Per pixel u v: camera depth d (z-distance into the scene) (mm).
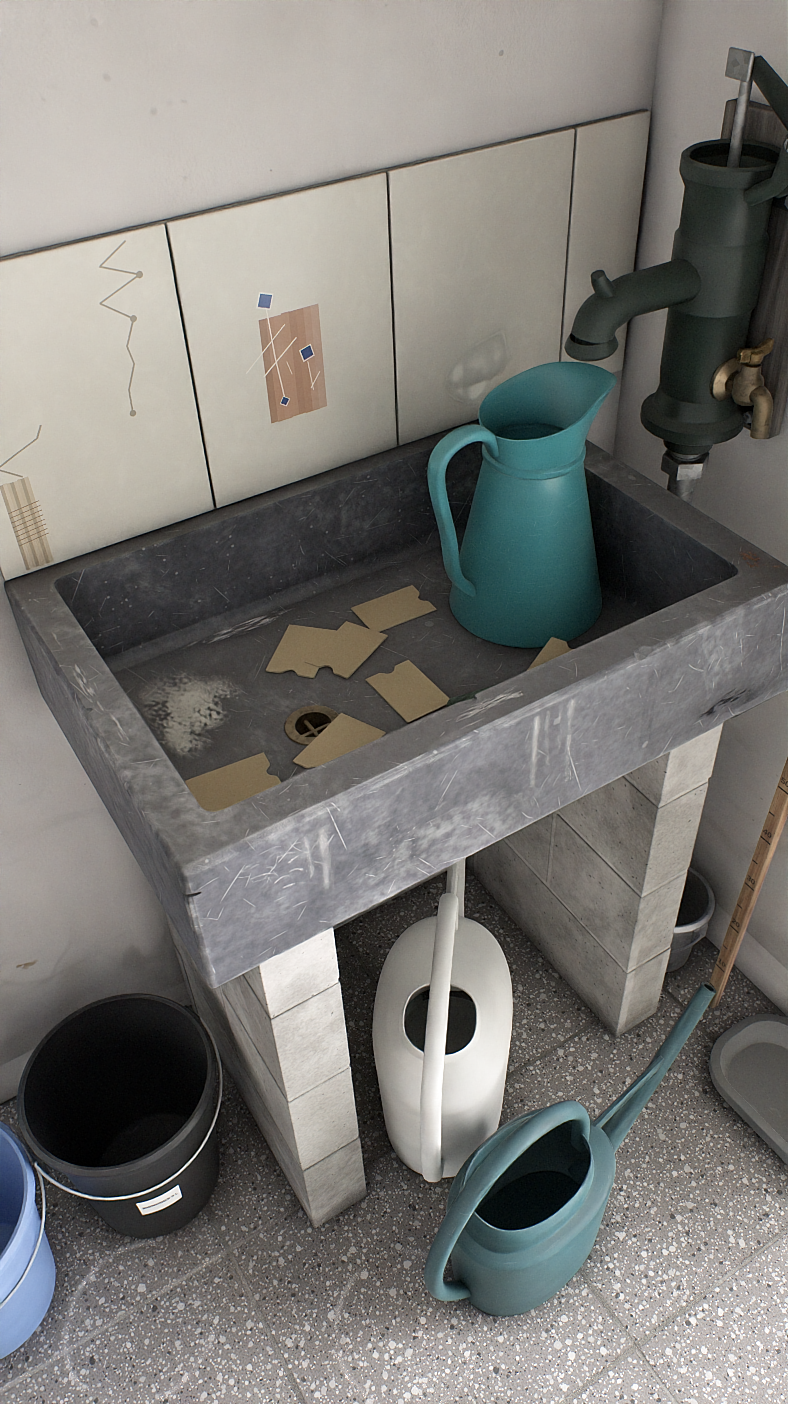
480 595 1269
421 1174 1599
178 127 1015
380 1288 1485
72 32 926
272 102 1048
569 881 1672
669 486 1378
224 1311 1471
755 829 1649
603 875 1570
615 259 1373
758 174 1083
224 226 1080
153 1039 1563
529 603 1247
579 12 1167
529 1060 1727
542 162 1234
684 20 1199
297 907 979
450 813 1025
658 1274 1485
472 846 1078
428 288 1249
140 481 1192
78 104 960
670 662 1080
